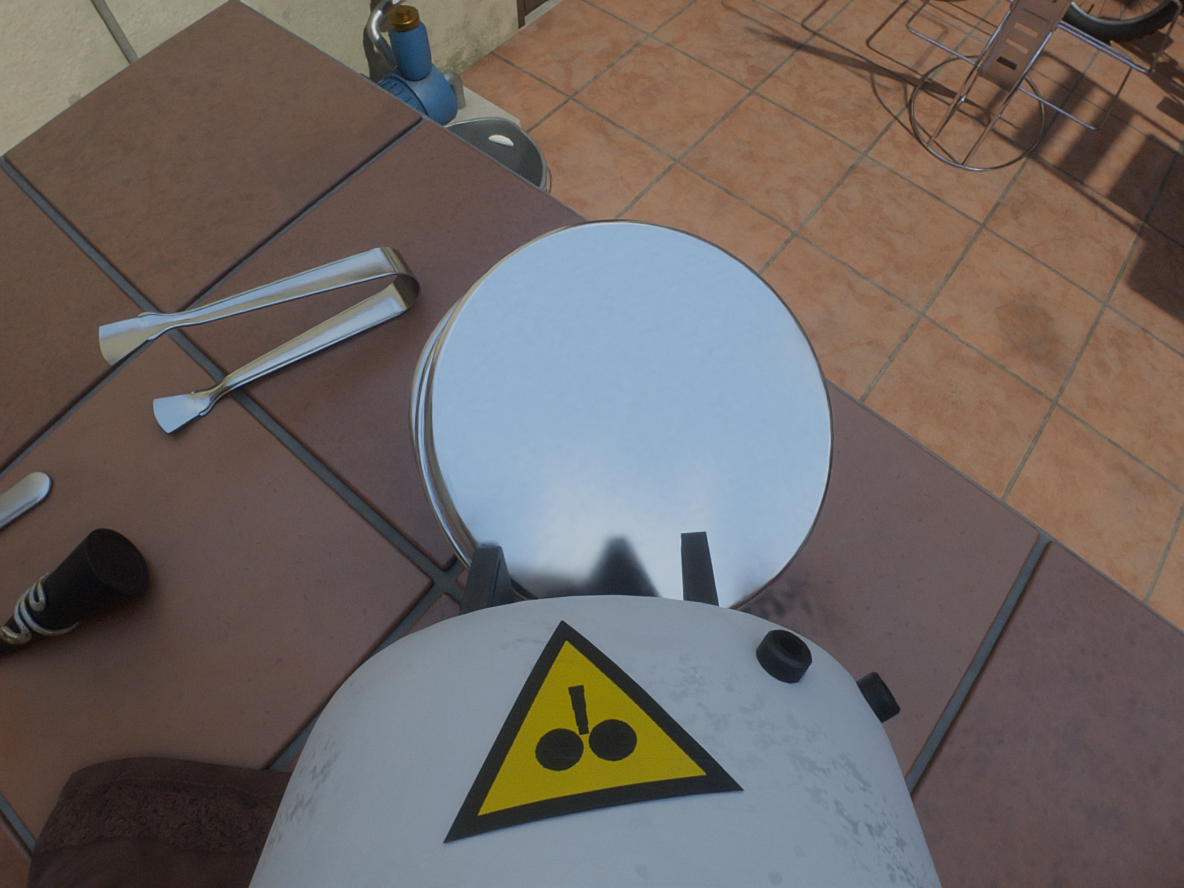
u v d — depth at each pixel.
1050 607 0.235
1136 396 1.265
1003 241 1.405
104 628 0.221
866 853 0.057
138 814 0.191
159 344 0.266
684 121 1.507
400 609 0.228
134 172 0.303
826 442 0.145
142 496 0.240
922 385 1.256
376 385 0.262
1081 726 0.219
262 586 0.229
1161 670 0.227
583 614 0.076
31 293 0.274
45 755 0.203
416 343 0.270
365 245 0.288
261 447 0.250
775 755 0.062
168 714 0.211
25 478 0.239
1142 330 1.328
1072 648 0.229
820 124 1.520
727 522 0.136
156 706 0.212
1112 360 1.296
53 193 0.297
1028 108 1.581
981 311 1.329
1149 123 1.589
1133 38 1.638
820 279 1.344
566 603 0.079
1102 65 1.671
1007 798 0.209
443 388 0.127
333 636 0.224
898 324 1.308
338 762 0.067
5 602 0.222
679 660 0.070
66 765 0.203
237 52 0.337
